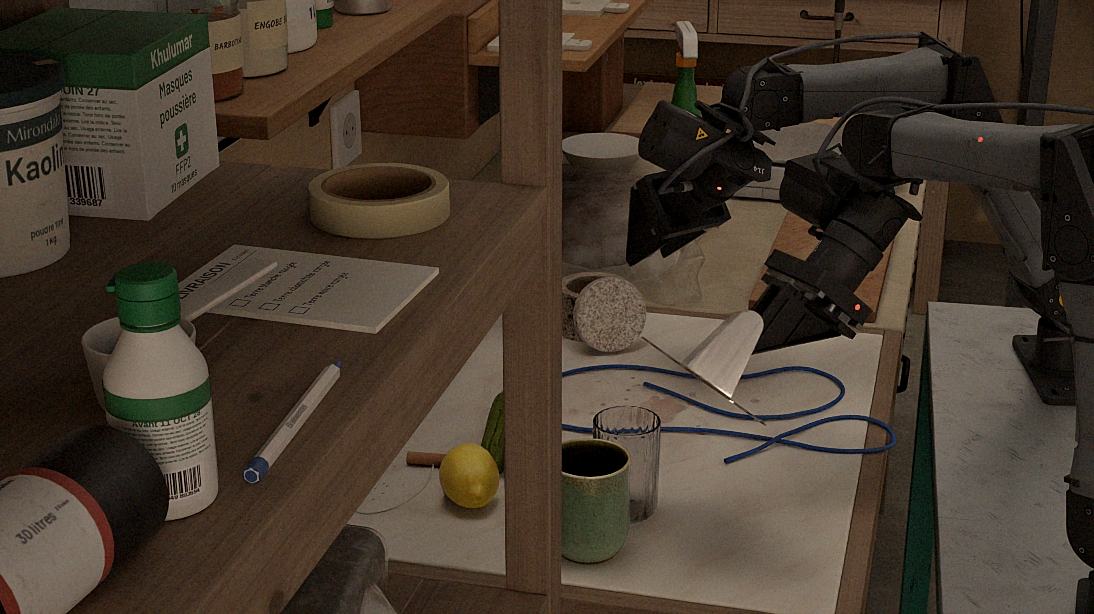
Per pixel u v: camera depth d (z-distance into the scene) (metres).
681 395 1.868
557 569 1.399
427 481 1.686
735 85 1.768
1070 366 1.992
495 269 1.124
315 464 0.831
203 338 0.979
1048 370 1.997
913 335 4.112
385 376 0.929
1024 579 1.588
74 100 1.148
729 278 2.222
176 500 0.772
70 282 1.063
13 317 1.009
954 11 3.934
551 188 1.250
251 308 1.012
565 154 2.598
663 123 1.746
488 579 1.522
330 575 1.237
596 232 2.216
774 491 1.673
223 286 0.956
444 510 1.637
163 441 0.759
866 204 1.581
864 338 2.034
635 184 1.846
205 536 0.765
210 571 0.737
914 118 1.516
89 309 1.024
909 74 1.789
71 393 0.909
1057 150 1.360
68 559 0.675
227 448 0.847
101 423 0.874
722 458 1.739
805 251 2.272
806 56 4.660
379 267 1.076
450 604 1.370
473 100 2.081
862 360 1.972
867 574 1.571
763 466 1.723
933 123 1.498
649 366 1.957
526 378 1.312
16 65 1.091
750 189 2.514
